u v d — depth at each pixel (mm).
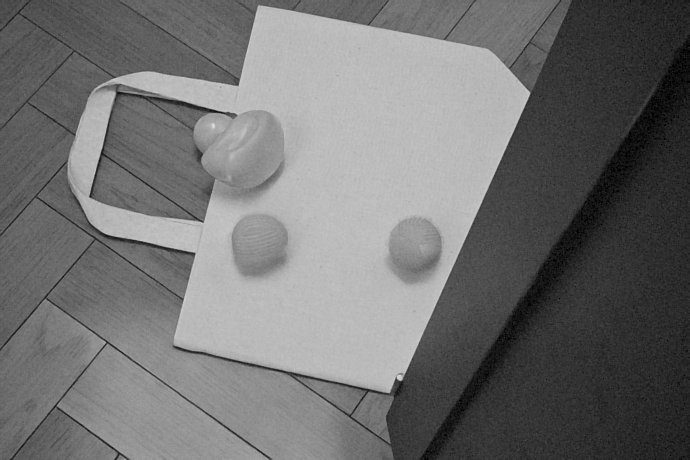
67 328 1070
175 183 1132
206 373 1064
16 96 1154
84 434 1035
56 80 1164
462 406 723
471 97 1182
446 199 1137
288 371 1066
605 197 446
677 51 351
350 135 1156
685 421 401
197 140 1113
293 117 1158
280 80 1173
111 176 1130
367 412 1062
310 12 1216
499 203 558
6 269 1086
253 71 1174
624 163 420
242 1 1214
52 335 1066
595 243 463
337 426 1055
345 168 1142
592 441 498
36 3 1195
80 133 1130
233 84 1177
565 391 525
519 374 594
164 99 1165
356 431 1055
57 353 1060
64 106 1154
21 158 1129
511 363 606
